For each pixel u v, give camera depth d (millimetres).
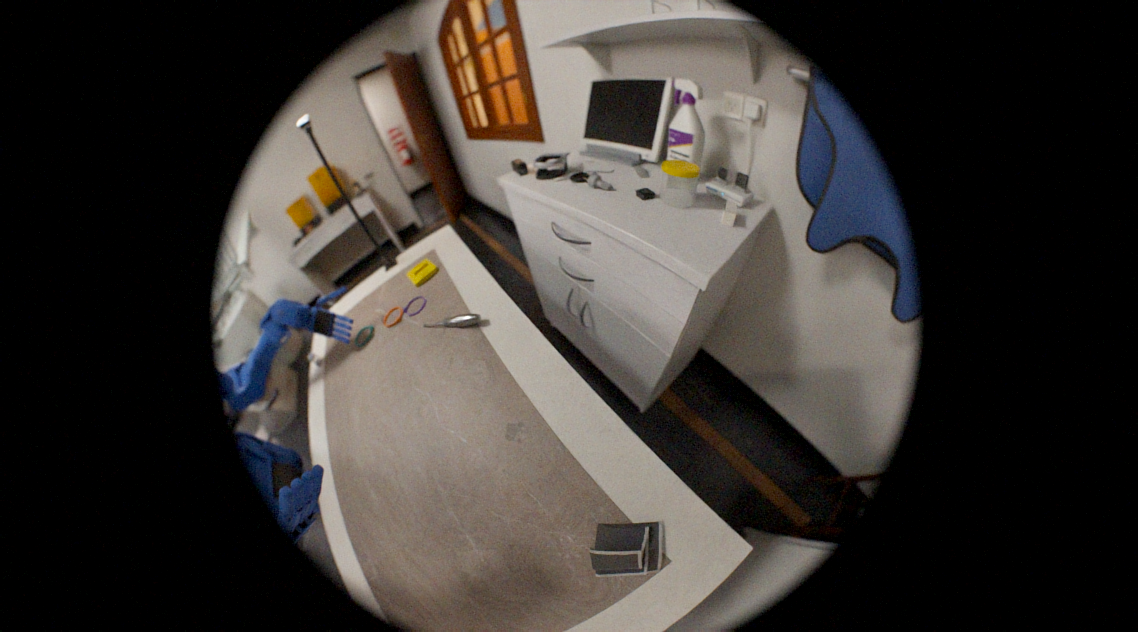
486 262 1874
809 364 576
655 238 390
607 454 346
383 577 202
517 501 313
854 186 206
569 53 561
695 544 231
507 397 428
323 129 1162
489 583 223
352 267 2261
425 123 1717
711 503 722
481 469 349
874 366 339
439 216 2688
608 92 572
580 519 287
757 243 568
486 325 541
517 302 1552
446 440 385
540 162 639
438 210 2838
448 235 845
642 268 452
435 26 800
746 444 835
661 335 531
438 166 2048
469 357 492
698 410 987
